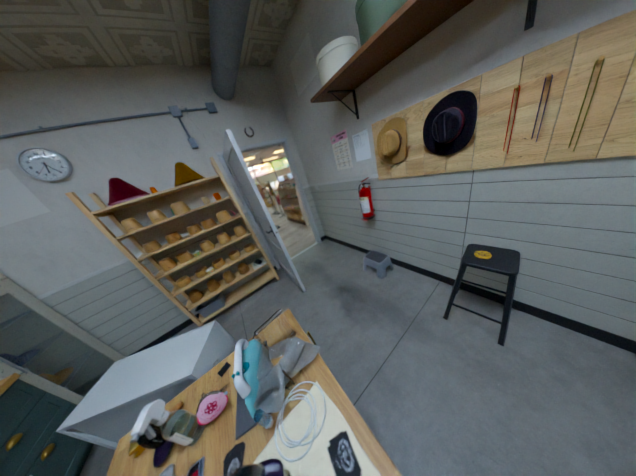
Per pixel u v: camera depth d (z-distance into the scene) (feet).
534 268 3.386
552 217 2.851
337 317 5.448
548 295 3.397
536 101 2.382
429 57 3.121
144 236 5.816
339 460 1.325
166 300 6.598
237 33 3.759
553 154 2.493
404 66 3.499
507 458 2.290
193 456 1.590
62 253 4.716
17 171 3.944
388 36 2.708
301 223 16.047
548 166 2.622
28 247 4.296
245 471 1.139
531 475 2.105
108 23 3.494
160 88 5.262
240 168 5.224
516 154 2.813
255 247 7.840
